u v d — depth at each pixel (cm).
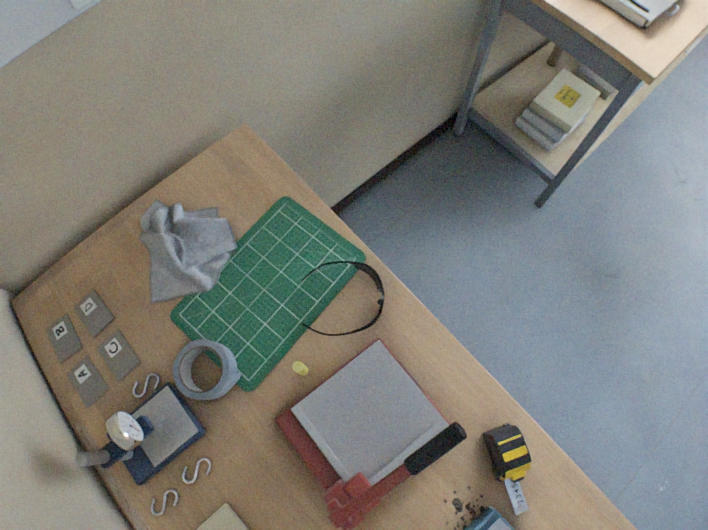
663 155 198.5
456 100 186.6
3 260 77.8
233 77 89.3
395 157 187.7
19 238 77.4
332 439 67.2
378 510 66.7
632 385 157.6
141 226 85.9
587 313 169.1
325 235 84.8
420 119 175.4
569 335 165.9
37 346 77.3
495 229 183.8
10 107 58.0
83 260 84.0
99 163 80.2
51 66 58.5
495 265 177.6
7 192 68.2
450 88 172.4
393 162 187.8
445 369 75.1
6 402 60.2
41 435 63.0
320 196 164.7
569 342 164.9
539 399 157.1
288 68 99.2
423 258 179.3
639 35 107.9
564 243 180.9
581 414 154.4
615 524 64.1
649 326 166.3
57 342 77.3
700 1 116.4
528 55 206.4
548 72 192.6
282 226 85.7
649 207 187.2
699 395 154.6
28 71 56.2
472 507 66.4
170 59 74.4
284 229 85.4
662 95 214.2
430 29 127.9
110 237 85.9
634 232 182.5
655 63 103.6
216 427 71.9
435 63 147.3
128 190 91.7
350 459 66.0
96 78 66.2
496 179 193.1
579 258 178.2
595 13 111.0
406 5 110.4
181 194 89.3
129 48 66.6
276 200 88.2
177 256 83.4
